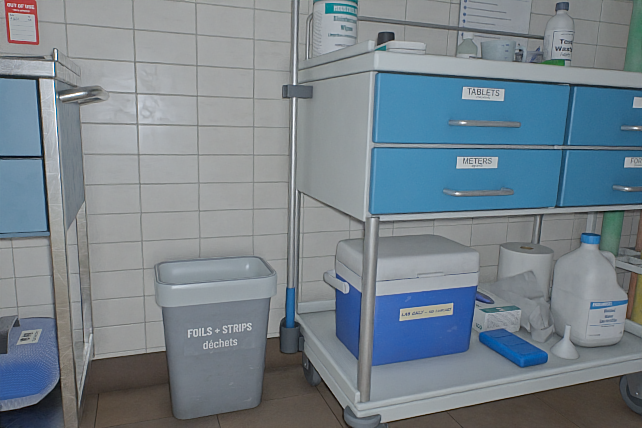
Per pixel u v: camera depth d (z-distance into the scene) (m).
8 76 0.831
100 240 1.330
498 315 1.408
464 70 0.955
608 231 1.809
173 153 1.351
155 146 1.332
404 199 0.967
